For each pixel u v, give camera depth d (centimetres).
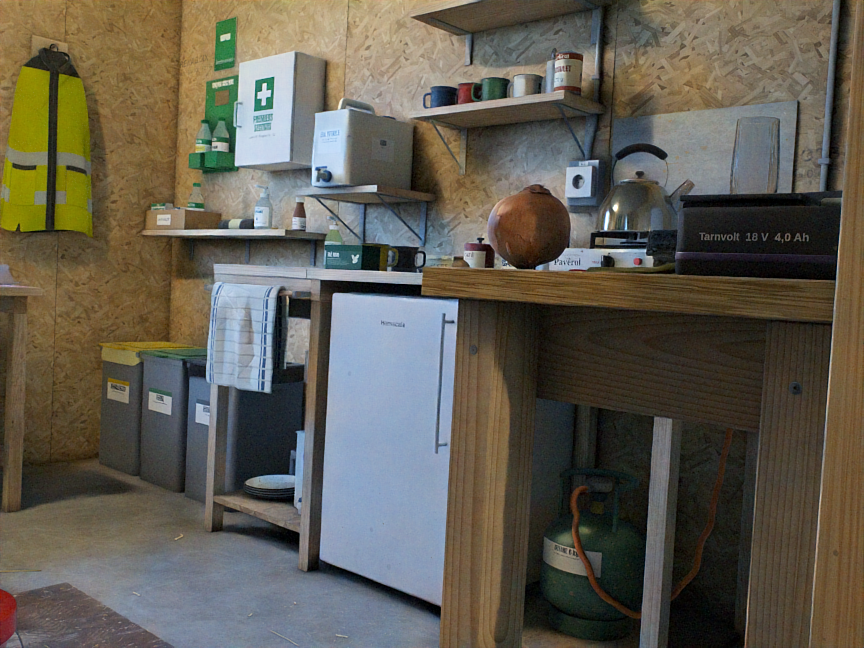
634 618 214.0
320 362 241.7
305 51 330.0
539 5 243.4
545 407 232.6
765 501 58.8
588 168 236.4
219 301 259.7
